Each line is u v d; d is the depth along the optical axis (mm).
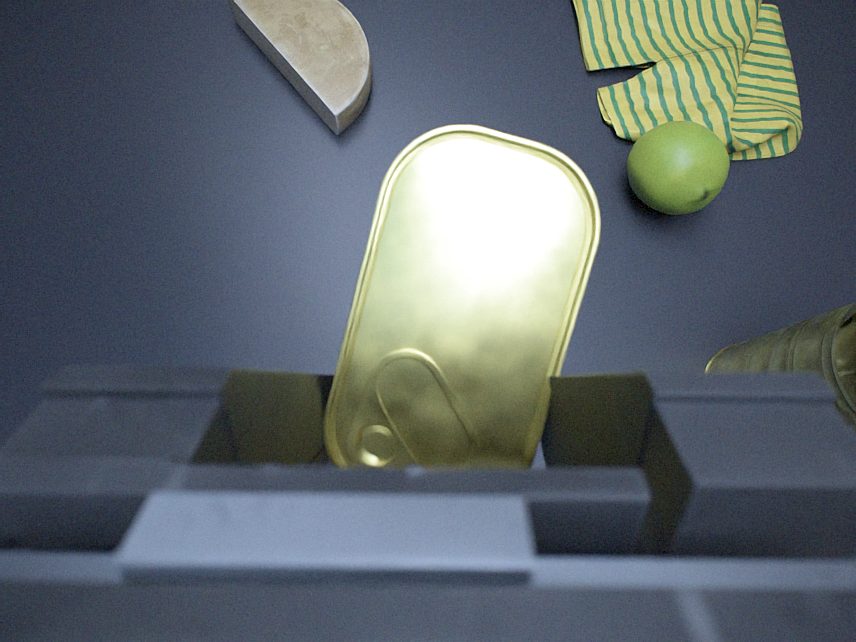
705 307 414
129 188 407
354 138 430
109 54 435
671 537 70
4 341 372
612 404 93
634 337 404
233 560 51
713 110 424
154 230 400
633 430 83
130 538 53
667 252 424
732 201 439
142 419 73
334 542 53
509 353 145
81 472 60
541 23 472
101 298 384
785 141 450
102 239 395
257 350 382
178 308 386
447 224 141
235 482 59
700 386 76
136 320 382
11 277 383
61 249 391
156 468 61
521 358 145
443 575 52
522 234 141
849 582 56
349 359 145
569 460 123
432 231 141
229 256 398
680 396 75
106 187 406
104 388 75
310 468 61
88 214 399
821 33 490
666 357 402
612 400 93
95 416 73
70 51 433
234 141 423
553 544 62
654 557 76
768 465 66
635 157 397
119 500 59
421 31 461
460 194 140
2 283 382
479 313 144
